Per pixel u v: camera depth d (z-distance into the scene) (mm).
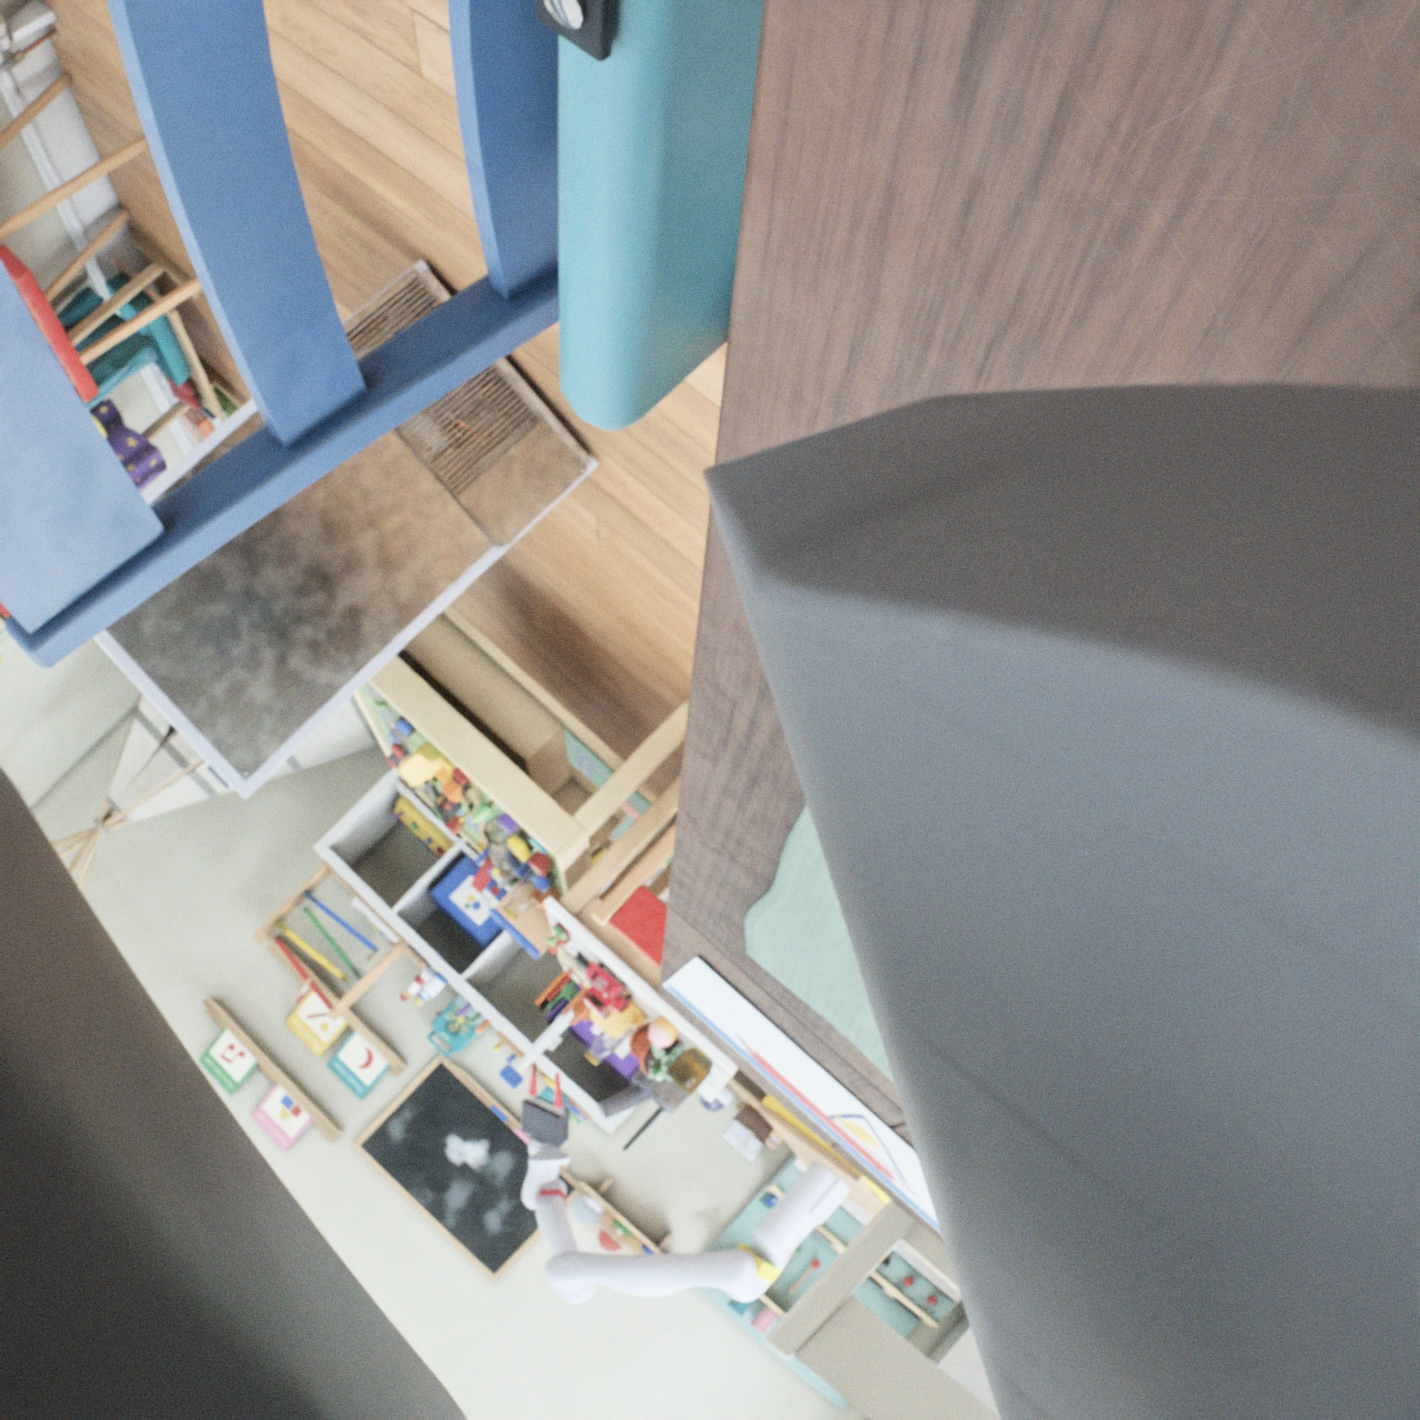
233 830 5342
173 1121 58
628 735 3744
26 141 3134
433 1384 85
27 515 513
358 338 2277
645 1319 4751
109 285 3611
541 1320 4728
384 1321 82
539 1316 4733
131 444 3957
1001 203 185
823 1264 4826
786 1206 2757
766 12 188
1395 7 117
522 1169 4921
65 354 3115
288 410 586
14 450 482
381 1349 75
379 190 2272
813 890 505
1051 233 182
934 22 167
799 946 588
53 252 3505
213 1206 56
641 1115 5032
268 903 5244
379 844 5358
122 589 580
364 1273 4749
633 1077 3167
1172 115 151
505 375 2378
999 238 191
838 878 53
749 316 256
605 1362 4683
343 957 4926
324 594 2247
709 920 703
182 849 5300
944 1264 1157
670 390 607
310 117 2243
